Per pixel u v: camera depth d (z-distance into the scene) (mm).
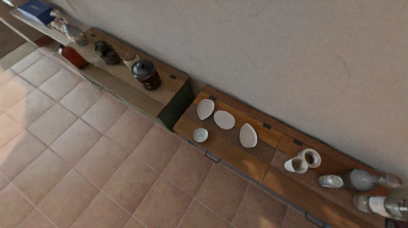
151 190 1252
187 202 1219
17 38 1968
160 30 945
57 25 1396
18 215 1170
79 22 1509
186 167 1330
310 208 817
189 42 891
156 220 1167
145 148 1395
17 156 1352
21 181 1269
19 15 1543
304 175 886
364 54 484
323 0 431
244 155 930
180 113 1404
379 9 388
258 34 620
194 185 1271
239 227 1155
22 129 1456
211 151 938
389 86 520
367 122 687
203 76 1122
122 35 1278
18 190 1242
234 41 713
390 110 586
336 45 505
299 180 875
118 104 1580
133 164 1335
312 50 559
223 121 1015
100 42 1165
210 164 1343
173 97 1112
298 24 514
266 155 931
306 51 573
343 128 797
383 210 685
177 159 1357
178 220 1169
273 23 554
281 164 910
